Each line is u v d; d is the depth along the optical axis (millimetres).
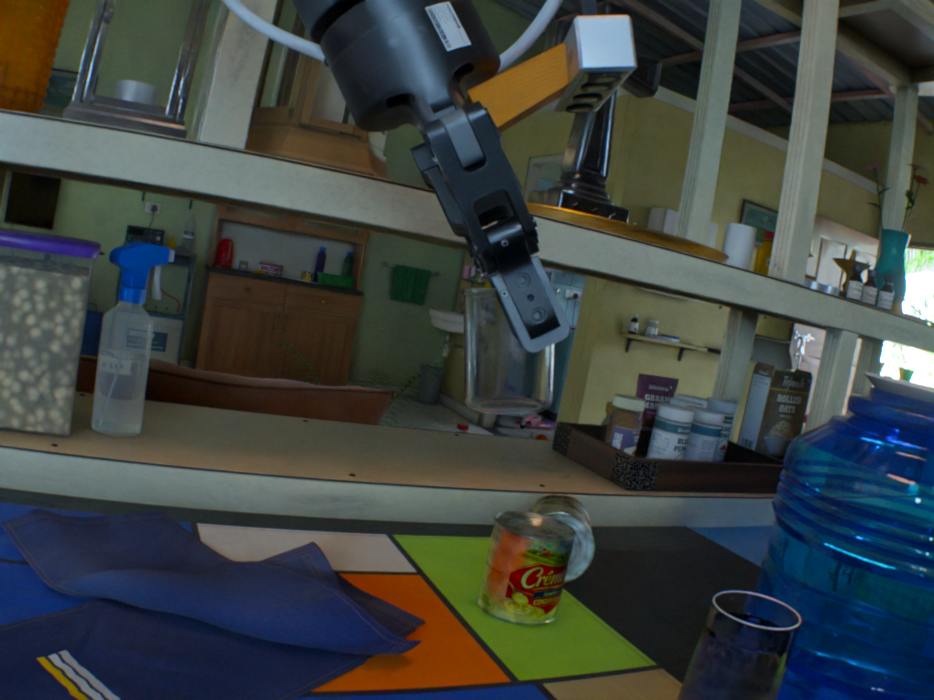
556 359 6756
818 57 1108
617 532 1049
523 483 1036
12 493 728
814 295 1175
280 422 1114
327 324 5757
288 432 1066
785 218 1148
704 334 5001
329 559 769
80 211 5242
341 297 5759
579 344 4792
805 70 1124
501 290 327
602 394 4733
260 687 499
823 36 1107
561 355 6690
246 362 5550
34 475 748
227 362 5492
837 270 5293
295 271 5985
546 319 322
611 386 4752
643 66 1119
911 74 1592
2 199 907
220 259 5556
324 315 5728
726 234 1385
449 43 312
